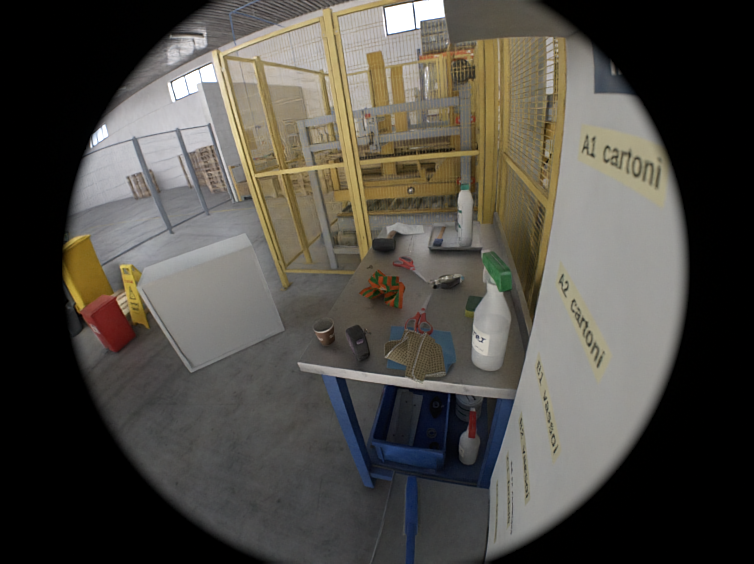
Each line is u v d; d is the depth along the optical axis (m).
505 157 1.449
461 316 0.763
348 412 0.826
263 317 2.074
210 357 1.947
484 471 0.801
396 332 0.741
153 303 1.613
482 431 1.104
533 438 0.366
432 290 0.891
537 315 0.399
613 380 0.178
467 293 0.851
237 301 1.921
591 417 0.205
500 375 0.577
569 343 0.271
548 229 0.694
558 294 0.312
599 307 0.210
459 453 1.001
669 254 0.124
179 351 1.788
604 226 0.204
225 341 1.971
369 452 1.096
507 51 1.269
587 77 0.207
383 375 0.627
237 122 2.030
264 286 1.974
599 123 0.199
